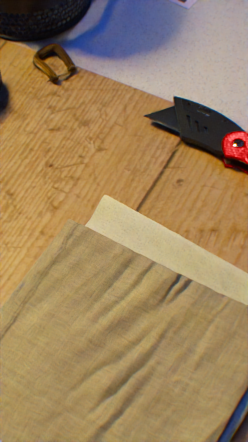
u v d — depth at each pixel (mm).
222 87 594
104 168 556
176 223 524
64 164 562
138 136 571
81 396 450
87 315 480
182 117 566
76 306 485
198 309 475
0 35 646
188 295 481
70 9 638
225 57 612
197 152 557
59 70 617
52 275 499
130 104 589
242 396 441
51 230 530
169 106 585
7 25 636
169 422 435
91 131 577
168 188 541
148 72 609
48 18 652
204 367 453
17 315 485
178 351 460
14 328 480
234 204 528
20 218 538
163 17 645
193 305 477
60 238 515
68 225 520
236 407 437
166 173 549
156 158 557
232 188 536
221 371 449
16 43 643
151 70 610
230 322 467
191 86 597
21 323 481
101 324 476
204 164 550
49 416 444
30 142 577
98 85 604
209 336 464
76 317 480
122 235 514
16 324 481
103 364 460
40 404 449
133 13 651
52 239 526
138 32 637
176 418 436
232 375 444
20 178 558
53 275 499
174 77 604
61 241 514
